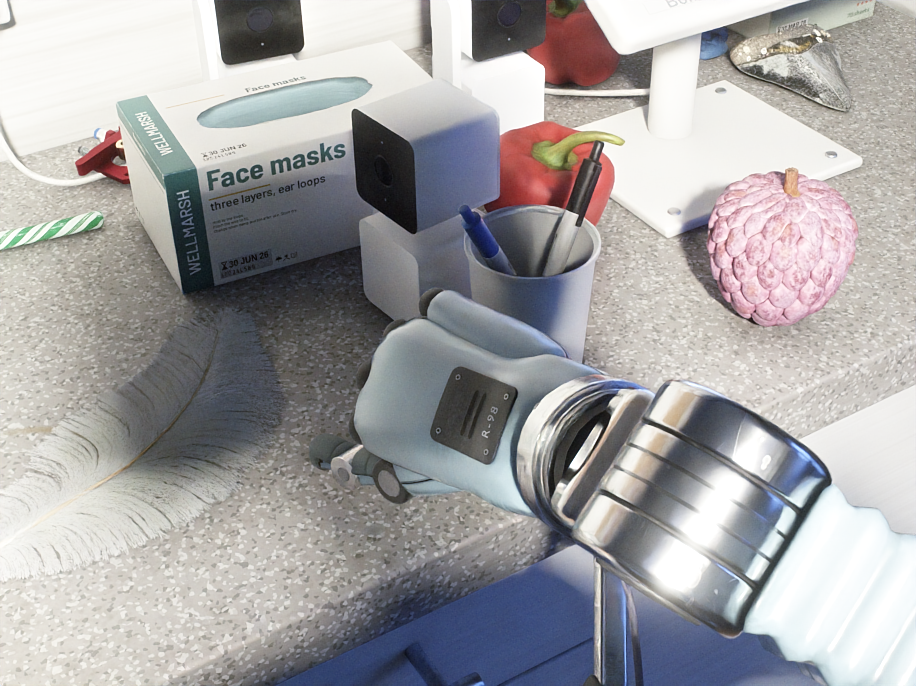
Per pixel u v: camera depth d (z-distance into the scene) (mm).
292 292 823
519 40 914
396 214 742
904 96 1009
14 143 966
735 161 922
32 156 968
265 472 694
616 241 860
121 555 649
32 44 935
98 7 946
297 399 741
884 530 434
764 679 985
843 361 756
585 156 832
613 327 786
